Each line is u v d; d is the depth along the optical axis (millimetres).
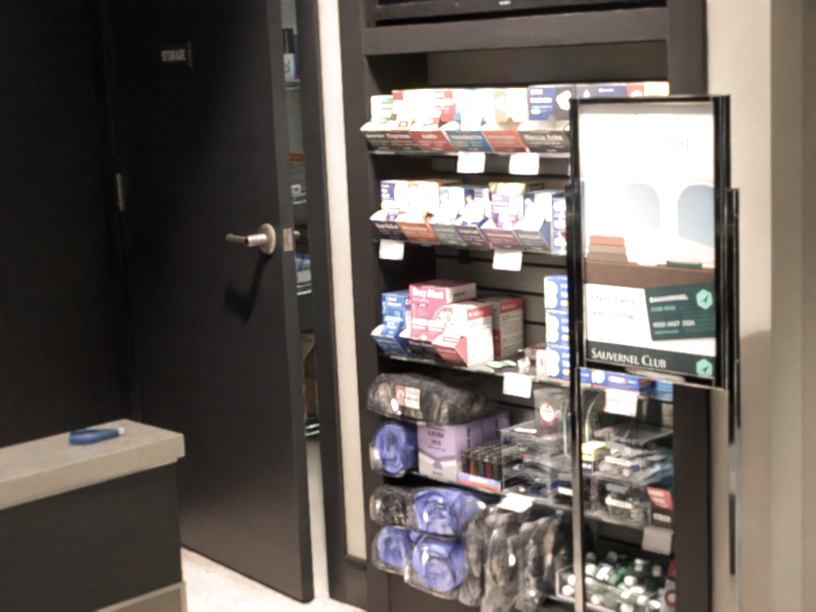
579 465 3081
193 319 4320
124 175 4545
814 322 3062
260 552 4196
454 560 3603
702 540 3121
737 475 2794
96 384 4665
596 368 2998
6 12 4327
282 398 3982
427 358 3765
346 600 4037
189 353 4369
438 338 3606
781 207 2928
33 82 4411
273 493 4091
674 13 2973
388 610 3911
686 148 2769
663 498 3187
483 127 3367
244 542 4262
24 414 4490
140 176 4462
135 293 4598
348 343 3893
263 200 3919
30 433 4511
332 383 3939
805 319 3035
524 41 3275
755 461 3015
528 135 3280
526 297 3695
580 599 3130
